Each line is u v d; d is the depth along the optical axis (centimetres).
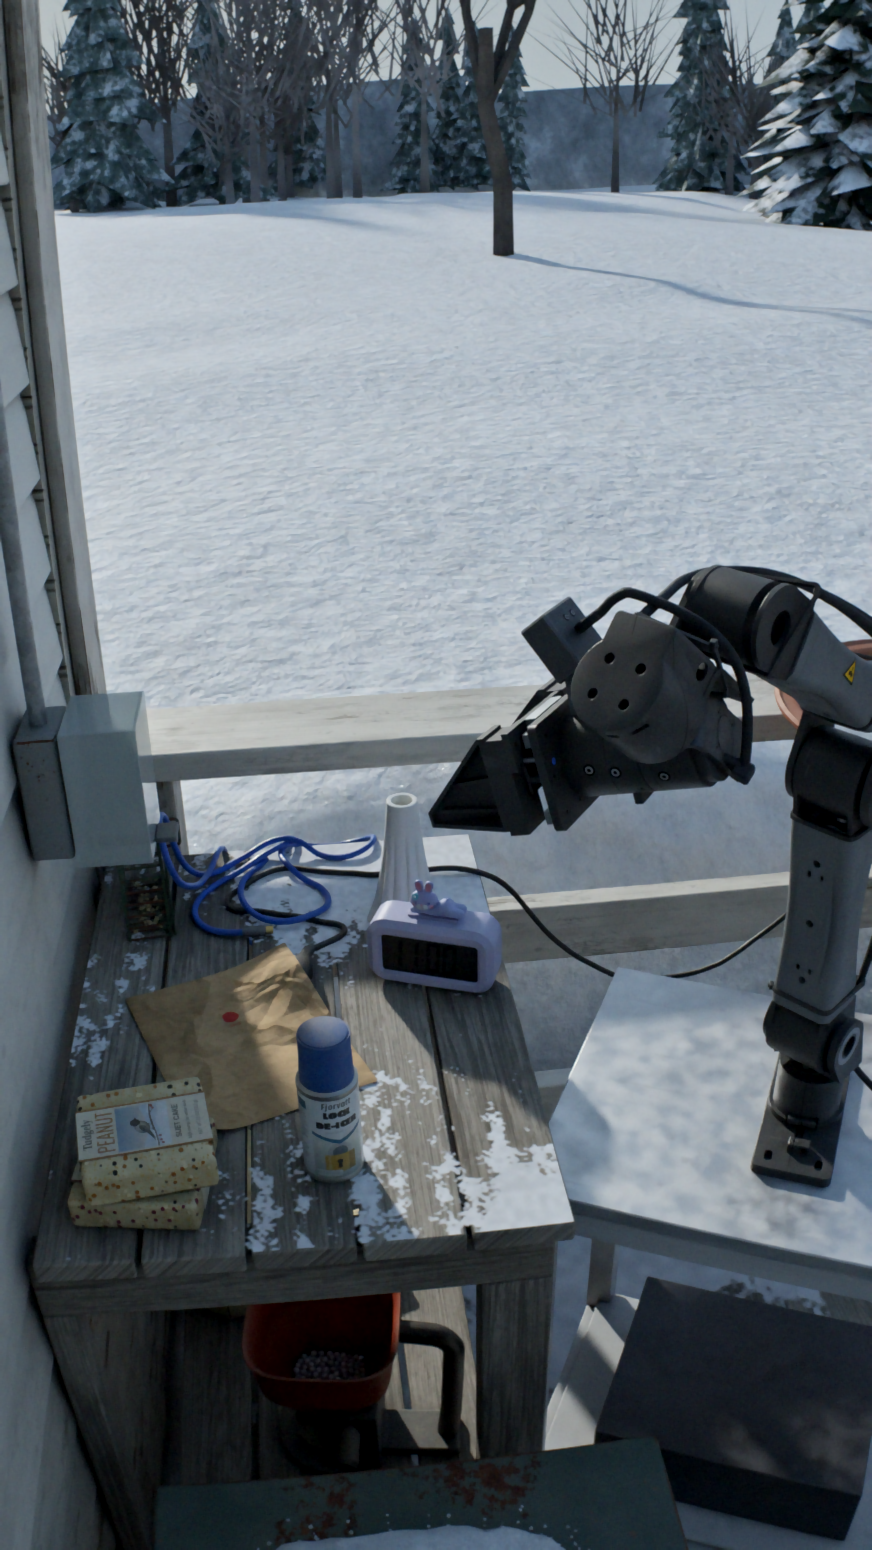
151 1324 166.2
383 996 132.3
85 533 150.4
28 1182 108.1
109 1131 104.9
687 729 74.5
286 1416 145.2
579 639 81.3
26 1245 103.9
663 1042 129.9
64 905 135.1
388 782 218.4
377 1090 119.3
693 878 208.2
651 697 71.4
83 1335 107.6
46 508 136.7
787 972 109.3
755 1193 110.6
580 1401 148.3
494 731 82.7
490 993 132.6
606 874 208.1
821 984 107.0
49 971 124.8
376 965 133.2
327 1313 143.9
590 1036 131.1
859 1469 127.2
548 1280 109.9
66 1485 105.1
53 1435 105.0
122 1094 109.2
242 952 139.3
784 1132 116.1
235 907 146.0
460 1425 146.0
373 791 217.6
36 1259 99.8
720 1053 128.1
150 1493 146.3
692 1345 143.9
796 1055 111.8
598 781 81.9
